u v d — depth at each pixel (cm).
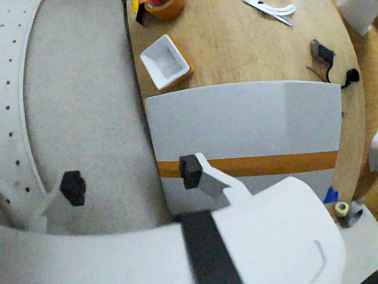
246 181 18.8
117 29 30.1
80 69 20.7
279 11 18.2
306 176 15.4
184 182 8.9
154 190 41.0
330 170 13.6
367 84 15.3
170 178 22.7
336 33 13.1
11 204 5.8
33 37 8.2
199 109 18.0
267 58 24.0
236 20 23.0
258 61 25.0
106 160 26.6
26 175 9.2
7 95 6.2
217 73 28.8
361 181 23.4
